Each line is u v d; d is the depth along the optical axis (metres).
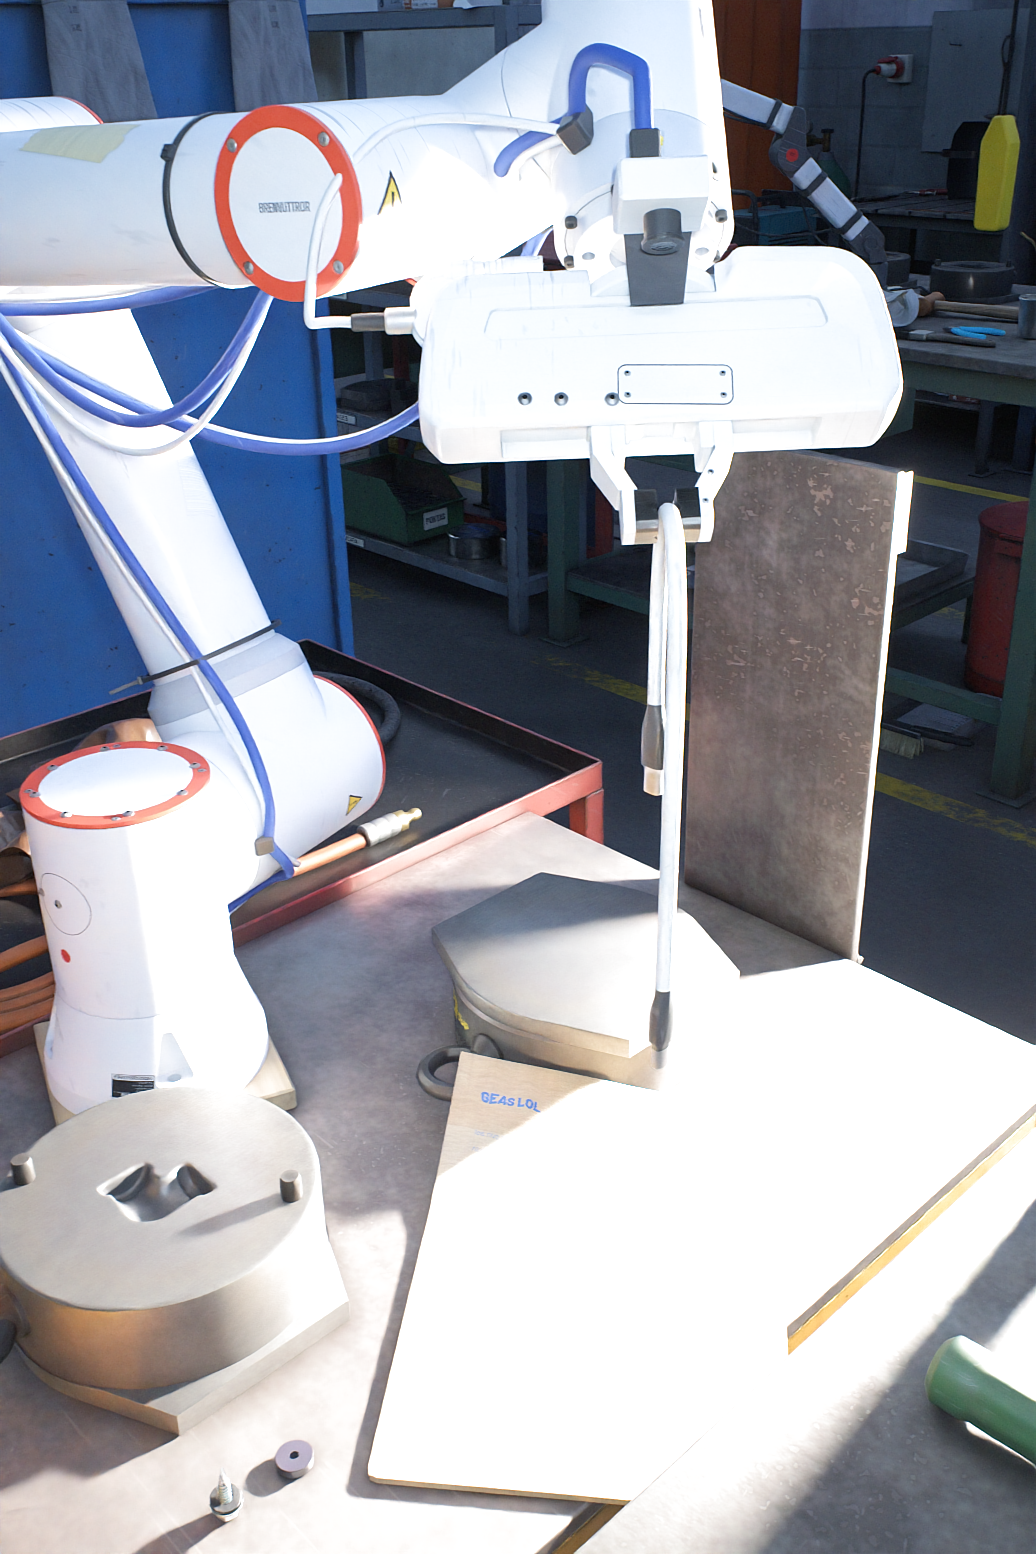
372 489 4.229
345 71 4.091
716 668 1.140
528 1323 0.813
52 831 0.880
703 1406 0.761
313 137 0.611
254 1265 0.767
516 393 0.608
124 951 0.910
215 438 0.956
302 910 1.205
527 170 0.689
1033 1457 0.632
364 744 1.052
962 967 2.502
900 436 5.816
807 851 1.133
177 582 0.981
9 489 1.865
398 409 4.070
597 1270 0.847
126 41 1.756
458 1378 0.780
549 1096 0.952
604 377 0.610
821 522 1.024
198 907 0.927
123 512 0.970
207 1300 0.752
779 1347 0.794
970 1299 0.729
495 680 3.674
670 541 0.571
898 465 5.426
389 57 4.175
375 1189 0.916
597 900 1.085
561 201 0.640
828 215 3.226
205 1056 0.954
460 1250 0.863
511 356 0.614
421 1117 0.977
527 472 4.284
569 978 0.996
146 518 0.972
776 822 1.146
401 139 0.641
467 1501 0.719
